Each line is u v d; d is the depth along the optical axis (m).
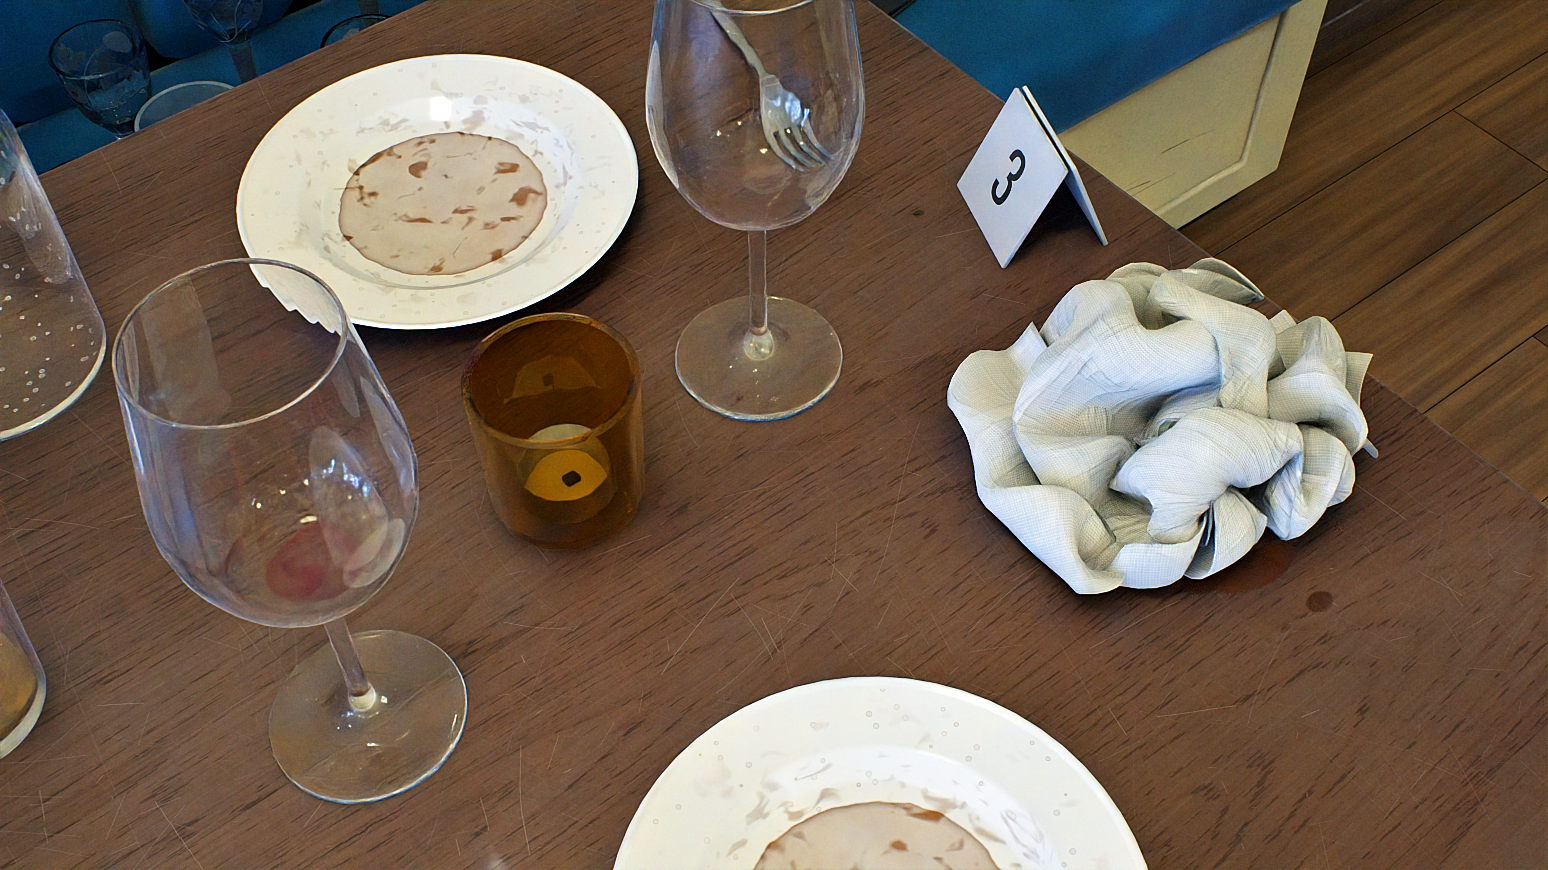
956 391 0.741
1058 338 0.742
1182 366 0.684
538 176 0.840
